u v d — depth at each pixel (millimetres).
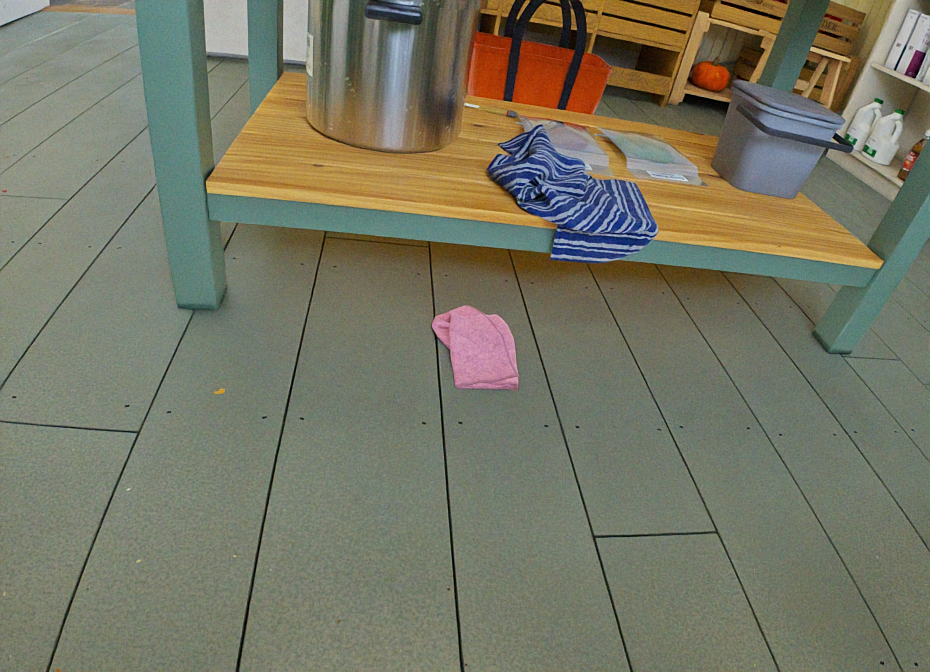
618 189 1012
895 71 2293
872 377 1123
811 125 1084
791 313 1279
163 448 692
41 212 1068
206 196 809
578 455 813
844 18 2677
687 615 636
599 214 893
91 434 684
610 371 984
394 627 572
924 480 890
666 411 925
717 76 2870
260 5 1150
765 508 789
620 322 1116
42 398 711
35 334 801
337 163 913
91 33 2248
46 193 1130
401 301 1042
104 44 2124
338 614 572
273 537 628
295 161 898
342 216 855
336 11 851
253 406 777
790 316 1266
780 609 658
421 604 598
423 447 775
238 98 1794
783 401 1003
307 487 690
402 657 549
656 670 577
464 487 732
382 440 772
